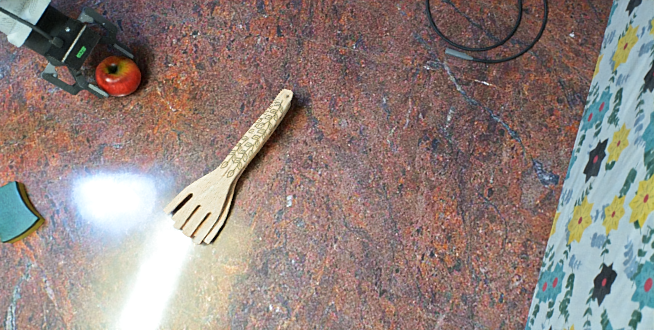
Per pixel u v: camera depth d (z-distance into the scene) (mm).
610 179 830
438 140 1025
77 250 982
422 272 977
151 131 1026
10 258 979
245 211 997
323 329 957
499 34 1067
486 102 1040
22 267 976
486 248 986
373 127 1029
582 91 1045
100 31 1064
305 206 999
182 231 990
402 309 964
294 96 1041
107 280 972
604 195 832
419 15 1074
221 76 1048
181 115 1032
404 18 1073
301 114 1034
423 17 1073
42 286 970
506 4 1079
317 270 977
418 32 1067
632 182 761
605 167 862
